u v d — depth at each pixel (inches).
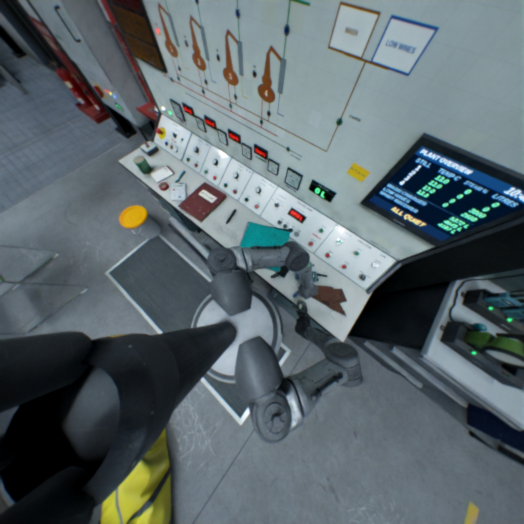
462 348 26.06
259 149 33.66
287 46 19.52
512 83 12.62
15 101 110.11
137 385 2.50
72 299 62.68
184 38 27.10
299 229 38.29
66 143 96.07
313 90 20.98
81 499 1.98
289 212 38.42
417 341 31.11
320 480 45.66
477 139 15.56
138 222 62.53
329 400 52.14
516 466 46.78
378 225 29.06
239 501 44.18
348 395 52.62
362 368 55.30
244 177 41.66
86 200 80.43
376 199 25.08
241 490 44.92
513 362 21.99
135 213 64.04
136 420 2.35
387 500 44.31
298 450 47.88
